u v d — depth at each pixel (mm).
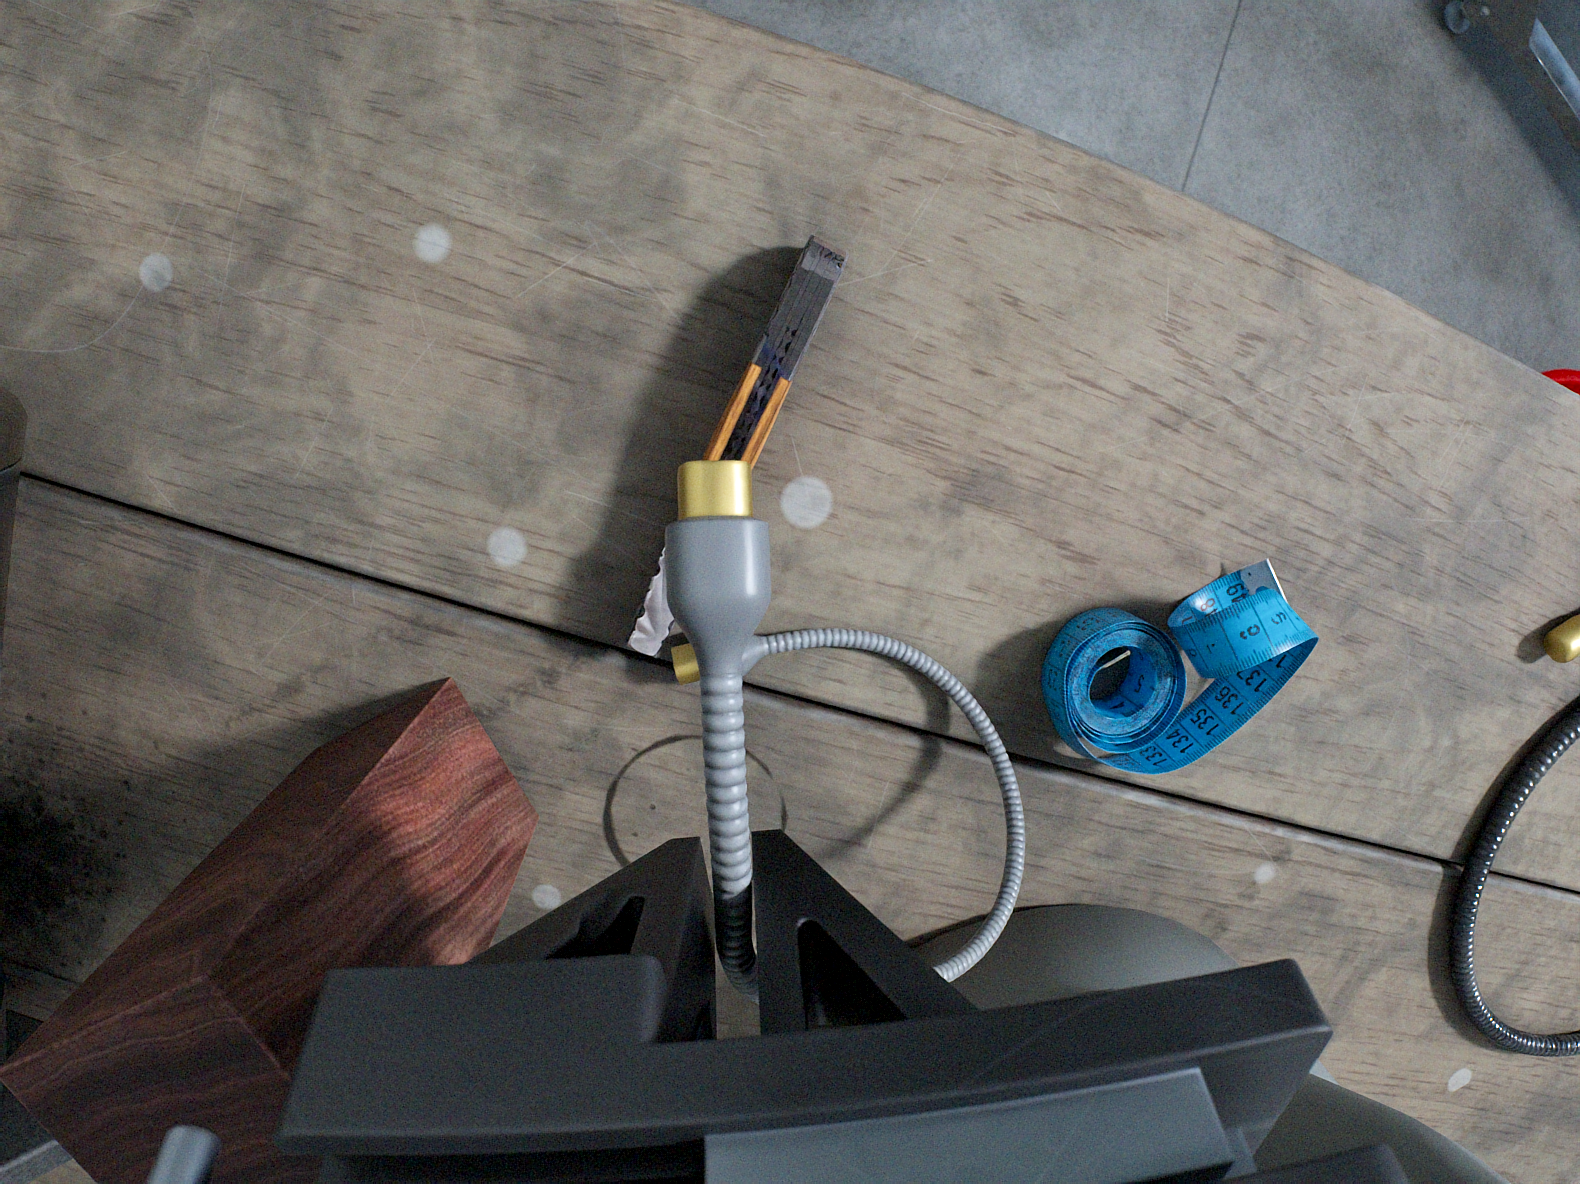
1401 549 274
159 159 214
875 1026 71
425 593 258
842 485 253
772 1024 98
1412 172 1246
